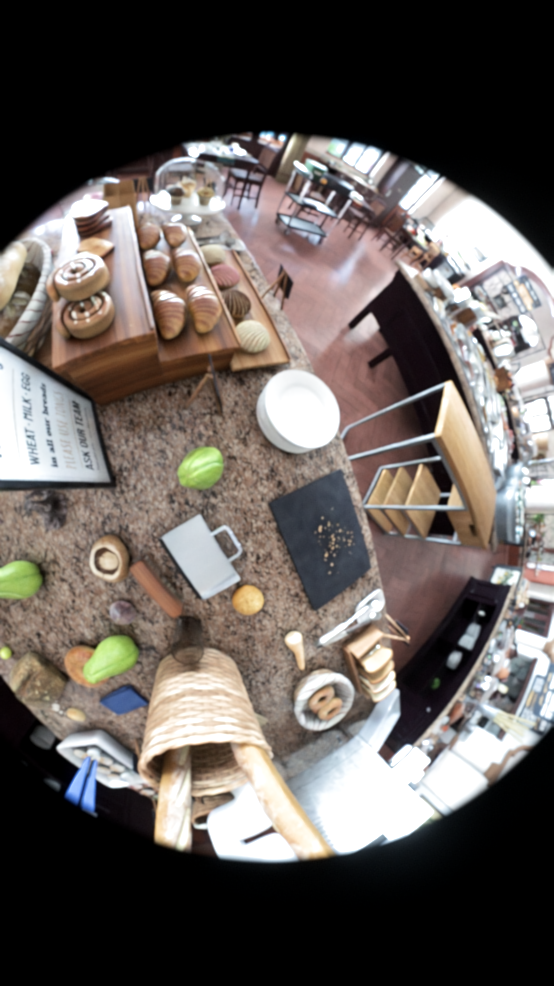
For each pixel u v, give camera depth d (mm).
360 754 376
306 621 522
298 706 434
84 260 122
